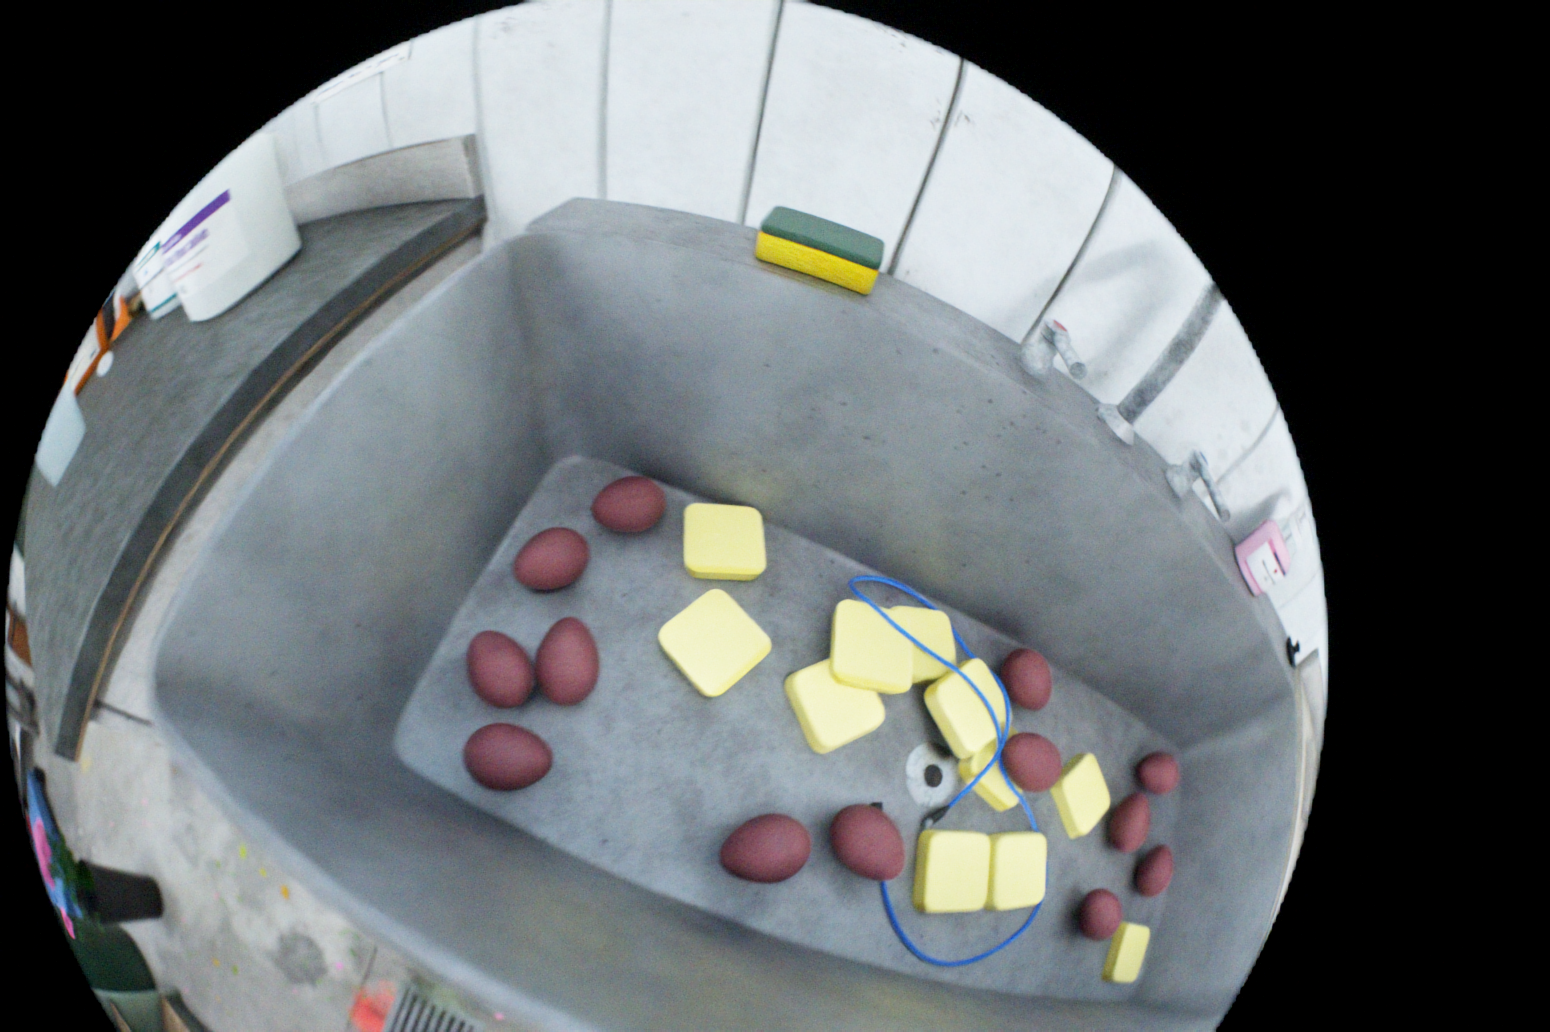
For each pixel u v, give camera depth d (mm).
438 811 323
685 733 439
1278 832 186
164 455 205
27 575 161
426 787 377
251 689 239
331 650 308
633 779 422
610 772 423
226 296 253
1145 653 385
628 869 395
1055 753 372
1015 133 121
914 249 275
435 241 327
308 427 218
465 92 208
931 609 499
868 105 169
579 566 447
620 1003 159
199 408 220
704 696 451
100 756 871
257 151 121
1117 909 334
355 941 855
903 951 378
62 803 745
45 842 308
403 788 332
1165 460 278
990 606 467
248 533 206
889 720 454
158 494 199
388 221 318
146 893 712
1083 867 407
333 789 236
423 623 412
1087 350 259
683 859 401
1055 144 101
